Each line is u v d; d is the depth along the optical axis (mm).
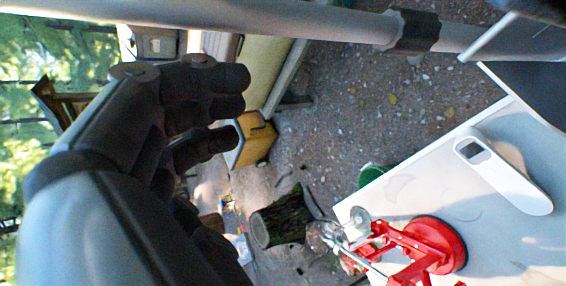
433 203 481
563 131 169
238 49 1289
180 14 94
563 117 185
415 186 507
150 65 94
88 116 68
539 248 364
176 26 98
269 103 1772
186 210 123
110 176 54
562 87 231
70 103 3532
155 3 88
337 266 2018
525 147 358
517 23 181
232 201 3976
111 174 55
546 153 342
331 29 131
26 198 54
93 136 63
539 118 172
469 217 432
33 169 55
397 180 540
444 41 185
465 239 442
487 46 194
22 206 9372
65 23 15886
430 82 1195
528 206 349
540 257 364
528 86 199
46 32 10905
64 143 61
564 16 67
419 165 493
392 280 386
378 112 1471
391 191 558
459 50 208
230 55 1308
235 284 82
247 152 2478
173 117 114
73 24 14365
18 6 75
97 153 62
